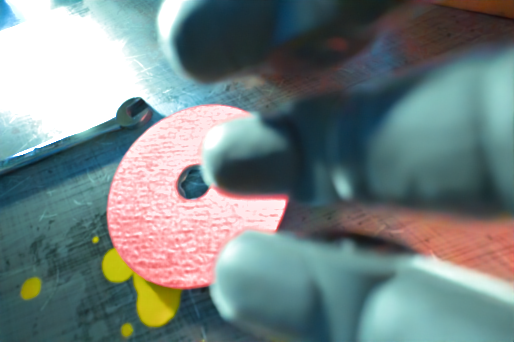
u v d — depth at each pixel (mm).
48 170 165
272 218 119
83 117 182
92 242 136
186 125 154
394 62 154
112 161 159
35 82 210
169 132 154
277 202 122
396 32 164
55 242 140
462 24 157
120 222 132
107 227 138
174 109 169
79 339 115
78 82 201
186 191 139
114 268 126
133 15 231
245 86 167
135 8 236
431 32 159
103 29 230
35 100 200
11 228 149
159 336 110
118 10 240
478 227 107
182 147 147
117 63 203
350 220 117
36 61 224
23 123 190
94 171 158
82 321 119
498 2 149
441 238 107
